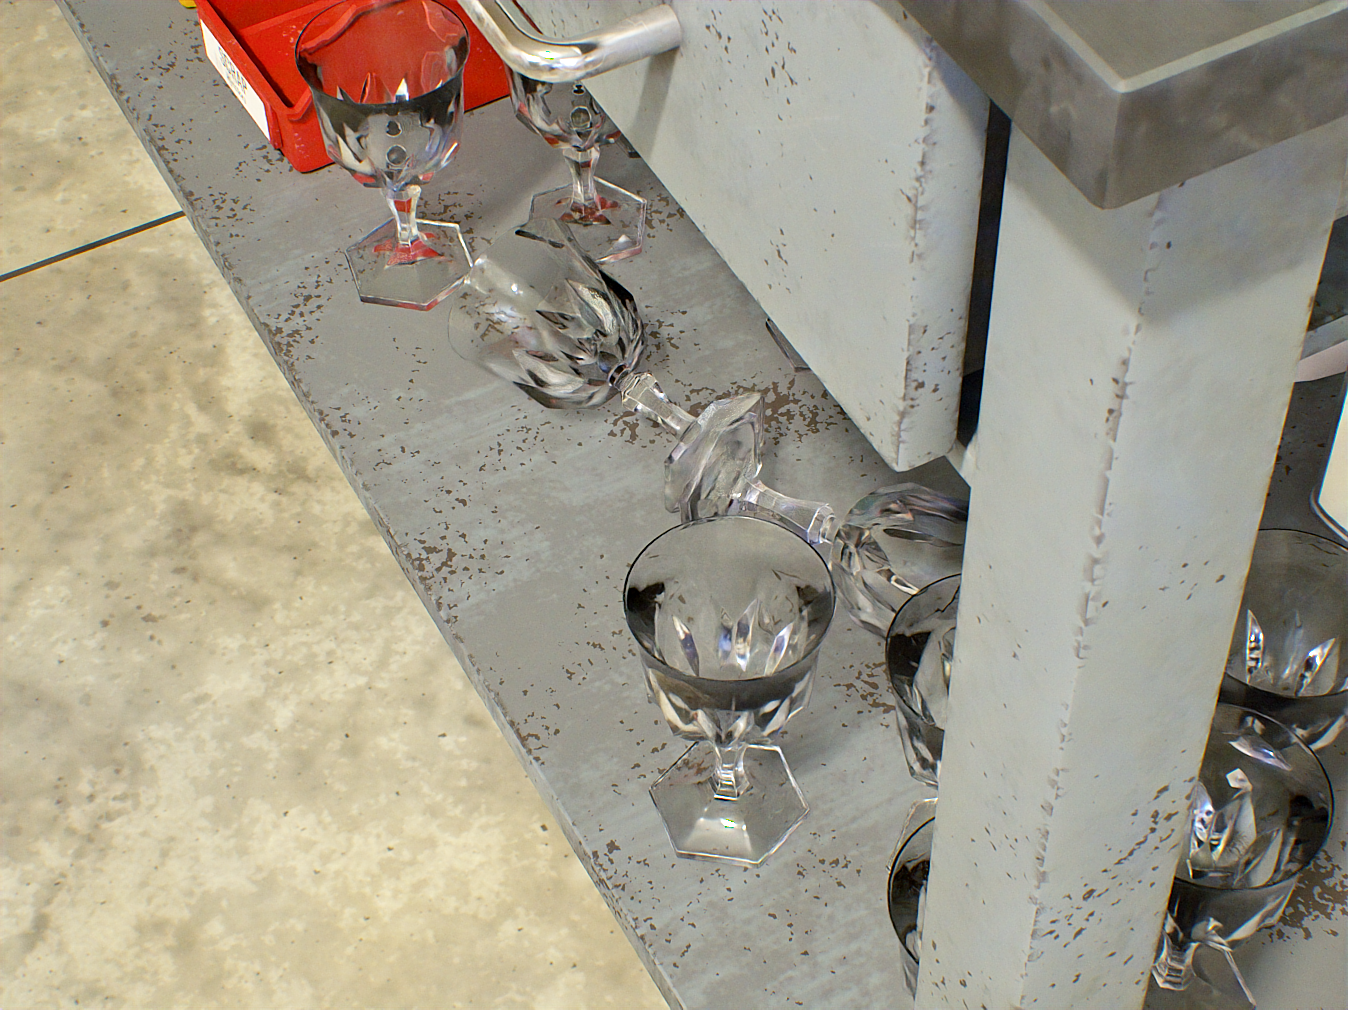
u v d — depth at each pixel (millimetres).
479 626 1275
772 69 590
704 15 614
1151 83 438
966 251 568
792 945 1154
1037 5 451
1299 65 453
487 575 1296
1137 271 512
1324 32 450
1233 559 609
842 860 1183
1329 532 1306
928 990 793
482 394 1378
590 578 1294
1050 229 538
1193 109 447
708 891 1173
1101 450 555
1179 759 669
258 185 1489
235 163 1501
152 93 1543
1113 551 579
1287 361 559
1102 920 715
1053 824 660
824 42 560
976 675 664
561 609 1281
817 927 1160
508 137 1512
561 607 1282
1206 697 652
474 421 1365
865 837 1191
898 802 1203
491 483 1337
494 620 1278
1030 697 639
